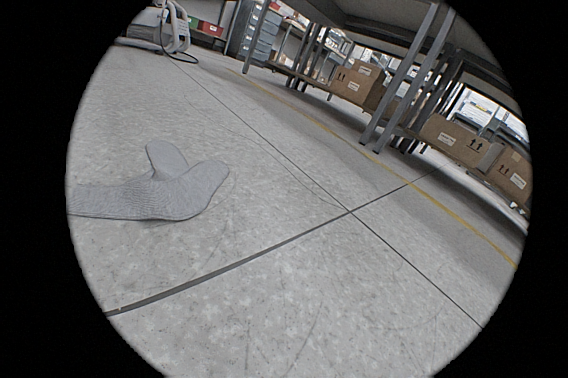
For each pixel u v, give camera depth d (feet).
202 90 2.756
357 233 1.343
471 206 3.626
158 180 0.949
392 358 0.702
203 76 3.593
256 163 1.594
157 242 0.741
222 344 0.558
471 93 18.612
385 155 4.017
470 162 3.392
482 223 2.957
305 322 0.720
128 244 0.679
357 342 0.720
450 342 0.841
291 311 0.736
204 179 1.151
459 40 3.629
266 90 4.910
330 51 13.452
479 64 3.748
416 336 0.825
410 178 3.276
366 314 0.844
